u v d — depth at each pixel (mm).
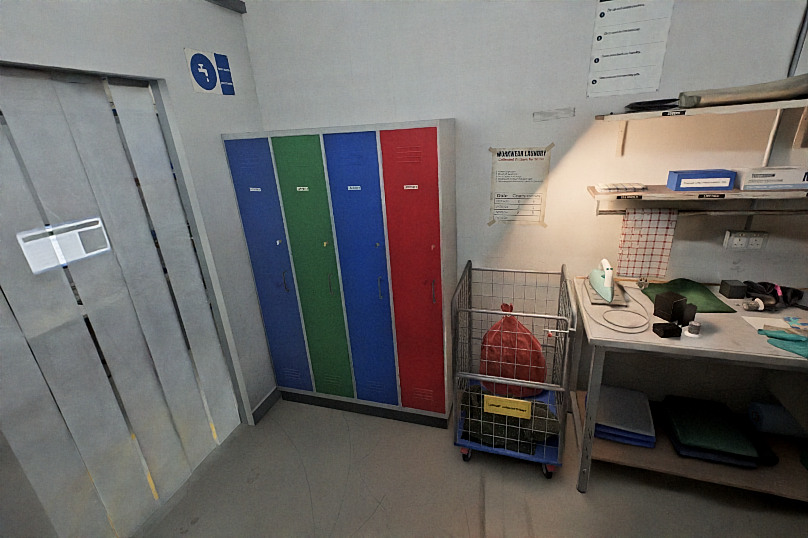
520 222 2147
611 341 1566
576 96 1862
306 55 2185
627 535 1719
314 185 2004
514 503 1883
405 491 1980
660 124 1803
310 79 2227
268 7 2156
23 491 1352
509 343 2242
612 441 1965
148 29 1693
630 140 1860
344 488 2020
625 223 1832
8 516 1319
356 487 2021
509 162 2052
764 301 1751
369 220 1980
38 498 1395
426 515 1854
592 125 1884
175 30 1817
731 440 1803
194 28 1917
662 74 1737
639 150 1863
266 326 2476
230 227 2199
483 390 2267
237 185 2152
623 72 1772
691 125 1770
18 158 2789
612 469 2028
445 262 1990
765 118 1688
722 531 1718
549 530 1755
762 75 1643
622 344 1556
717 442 1802
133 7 1629
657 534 1717
